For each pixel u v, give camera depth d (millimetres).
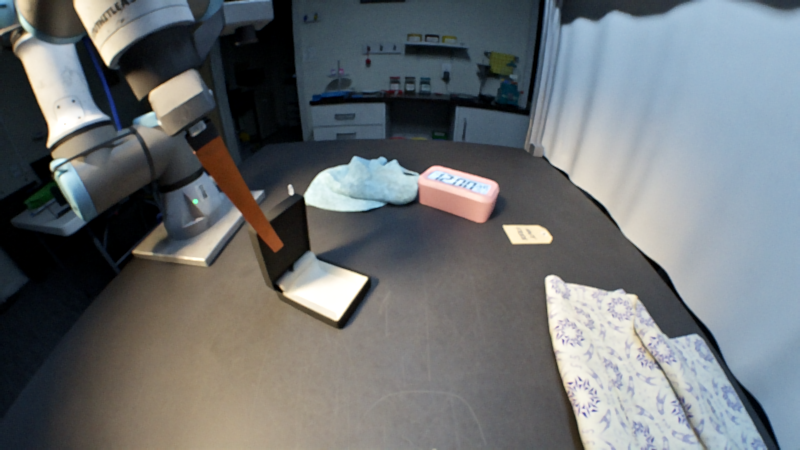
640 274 294
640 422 130
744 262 151
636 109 338
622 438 117
